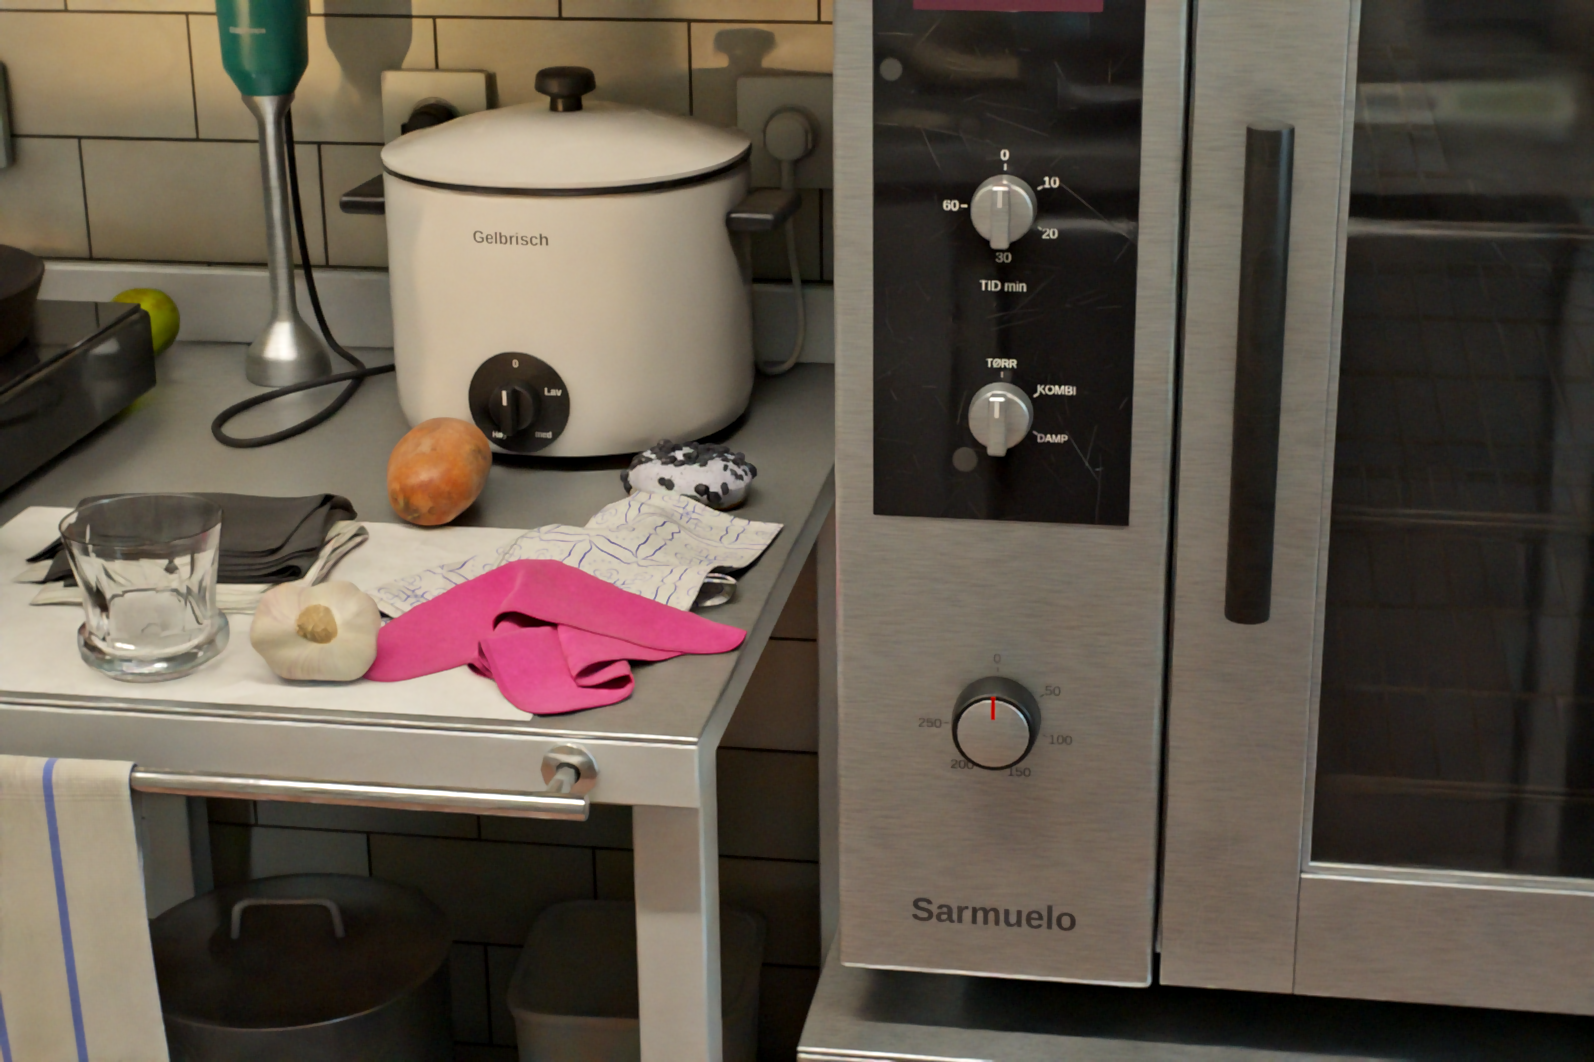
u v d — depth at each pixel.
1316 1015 1.473
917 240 1.305
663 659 1.496
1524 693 1.552
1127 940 1.412
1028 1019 1.472
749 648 1.545
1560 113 1.594
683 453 1.764
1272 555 1.274
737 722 2.199
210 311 2.139
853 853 1.422
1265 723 1.359
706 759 1.430
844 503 1.357
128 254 2.151
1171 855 1.392
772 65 2.013
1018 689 1.366
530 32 2.036
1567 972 1.377
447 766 1.425
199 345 2.140
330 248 2.121
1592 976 1.375
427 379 1.828
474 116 1.871
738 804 2.223
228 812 2.307
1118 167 1.276
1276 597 1.336
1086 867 1.402
